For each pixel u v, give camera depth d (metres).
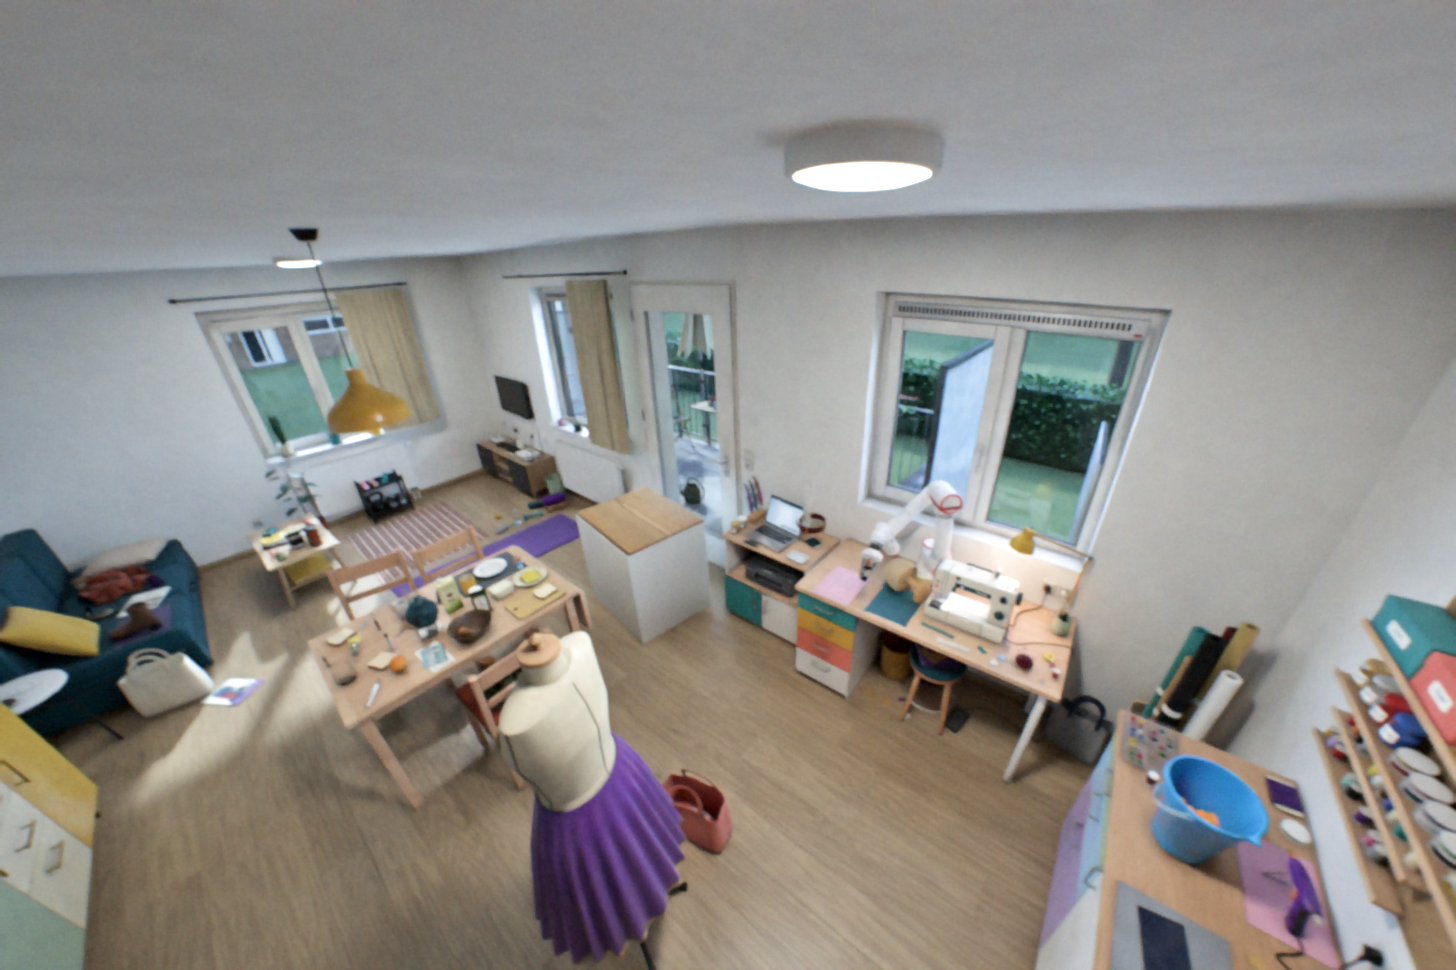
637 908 1.381
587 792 1.241
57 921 1.522
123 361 3.384
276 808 2.201
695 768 2.462
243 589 3.843
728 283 2.983
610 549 3.130
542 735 1.056
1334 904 1.116
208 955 1.666
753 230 2.738
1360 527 1.535
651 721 2.732
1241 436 1.715
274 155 0.680
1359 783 1.143
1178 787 1.322
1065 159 0.873
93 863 1.930
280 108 0.499
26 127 0.476
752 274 2.859
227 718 2.670
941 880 1.946
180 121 0.507
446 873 1.976
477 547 3.176
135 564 3.379
